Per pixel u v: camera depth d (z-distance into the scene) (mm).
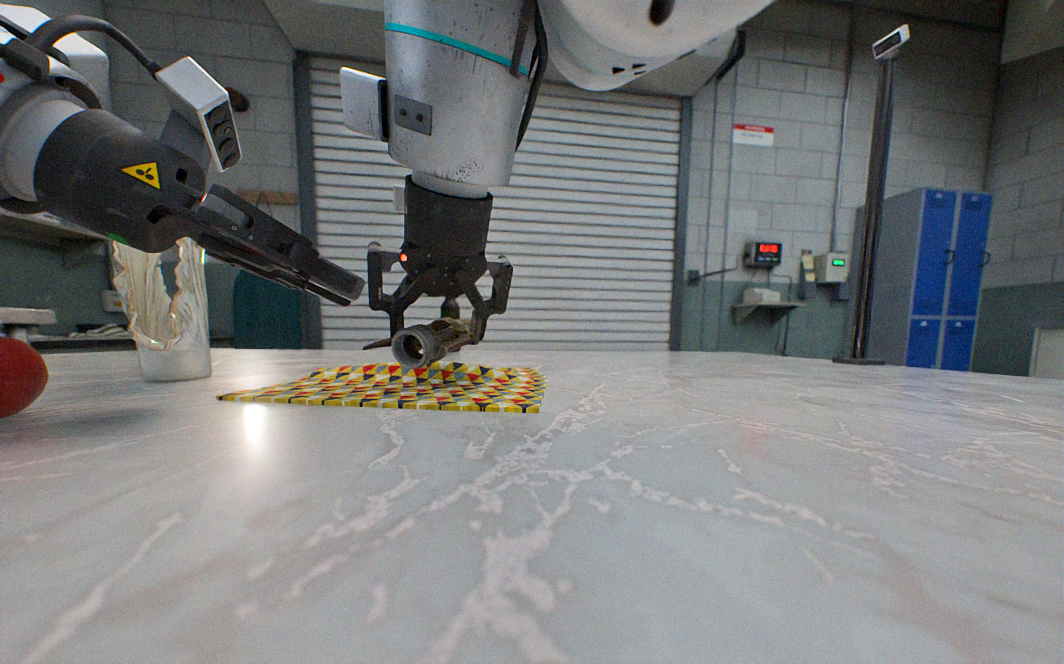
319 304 2053
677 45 107
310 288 300
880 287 2439
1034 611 73
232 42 1927
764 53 2376
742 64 2361
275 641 64
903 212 2305
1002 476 144
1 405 209
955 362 2371
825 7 2408
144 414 234
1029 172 2513
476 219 267
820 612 72
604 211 2268
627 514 111
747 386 387
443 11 178
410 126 215
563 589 78
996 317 2676
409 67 197
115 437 184
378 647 63
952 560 89
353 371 388
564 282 2275
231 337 2002
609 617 70
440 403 261
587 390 349
